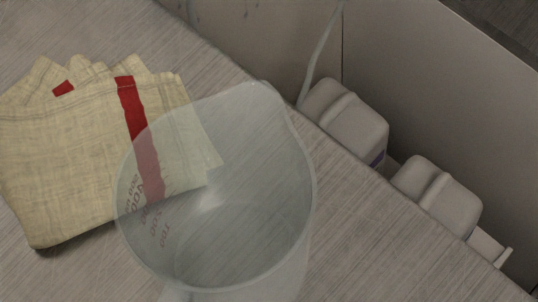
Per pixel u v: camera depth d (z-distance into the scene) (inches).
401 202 19.56
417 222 19.33
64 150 19.87
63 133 20.13
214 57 21.52
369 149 45.81
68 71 21.03
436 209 43.66
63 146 19.94
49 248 19.64
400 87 51.89
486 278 18.64
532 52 38.49
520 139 45.38
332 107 44.87
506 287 18.52
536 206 49.76
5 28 22.42
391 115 56.02
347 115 46.28
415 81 49.79
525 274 58.73
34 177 19.35
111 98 20.40
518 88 41.72
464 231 43.37
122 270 19.31
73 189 19.23
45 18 22.45
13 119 20.12
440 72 46.69
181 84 21.20
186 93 21.08
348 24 50.71
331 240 19.29
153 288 19.08
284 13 44.12
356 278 18.87
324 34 38.62
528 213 51.29
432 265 18.87
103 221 19.37
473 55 42.70
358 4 47.86
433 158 56.09
